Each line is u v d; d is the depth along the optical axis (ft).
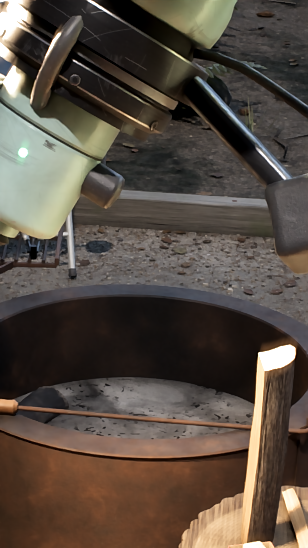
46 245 10.200
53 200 1.379
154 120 1.360
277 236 1.298
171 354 9.961
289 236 1.294
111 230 15.594
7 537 8.028
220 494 7.749
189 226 15.652
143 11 1.309
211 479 7.689
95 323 9.846
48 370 9.796
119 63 1.295
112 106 1.318
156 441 7.706
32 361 9.669
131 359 10.001
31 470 7.758
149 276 14.250
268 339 9.454
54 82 1.311
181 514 7.719
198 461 7.619
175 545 7.787
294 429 7.856
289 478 8.032
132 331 9.922
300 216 1.295
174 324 9.875
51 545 7.872
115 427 9.282
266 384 6.128
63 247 14.983
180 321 9.855
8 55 1.341
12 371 9.533
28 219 1.373
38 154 1.355
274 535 6.608
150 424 9.343
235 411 9.594
